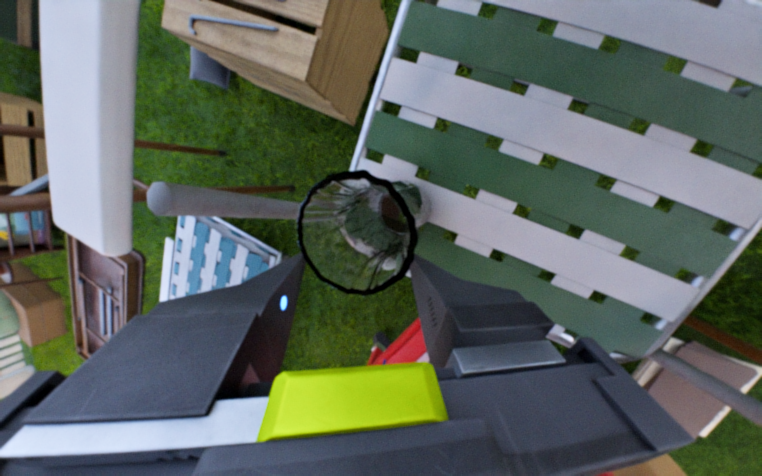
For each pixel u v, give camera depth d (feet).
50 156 0.300
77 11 0.232
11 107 2.961
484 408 0.184
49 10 0.243
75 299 4.206
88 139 0.271
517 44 0.749
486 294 0.277
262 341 0.227
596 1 0.669
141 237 3.440
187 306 0.223
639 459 0.168
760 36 0.585
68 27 0.241
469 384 0.201
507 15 0.740
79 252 3.837
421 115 0.880
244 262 2.637
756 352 0.926
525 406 0.187
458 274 0.981
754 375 1.737
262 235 2.811
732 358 1.783
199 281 2.922
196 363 0.166
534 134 0.796
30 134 1.324
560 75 0.739
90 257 3.928
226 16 1.386
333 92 1.672
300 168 2.503
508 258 0.918
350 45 1.586
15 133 1.267
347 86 1.803
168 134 2.868
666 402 1.957
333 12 1.294
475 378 0.207
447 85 0.830
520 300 0.271
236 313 0.211
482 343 0.232
